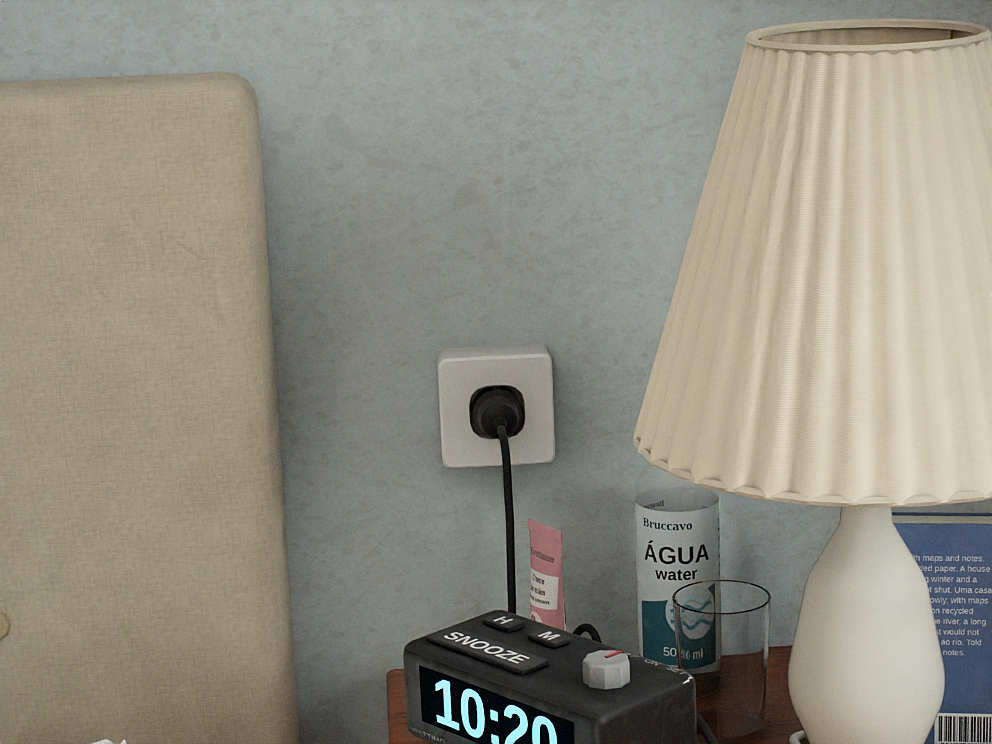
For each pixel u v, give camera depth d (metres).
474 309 1.689
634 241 1.683
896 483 1.228
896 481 1.228
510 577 1.591
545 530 1.665
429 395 1.703
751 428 1.258
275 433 1.619
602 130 1.661
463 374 1.665
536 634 1.367
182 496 1.609
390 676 1.715
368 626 1.745
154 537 1.615
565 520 1.733
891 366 1.231
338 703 1.759
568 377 1.706
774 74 1.266
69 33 1.621
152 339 1.579
